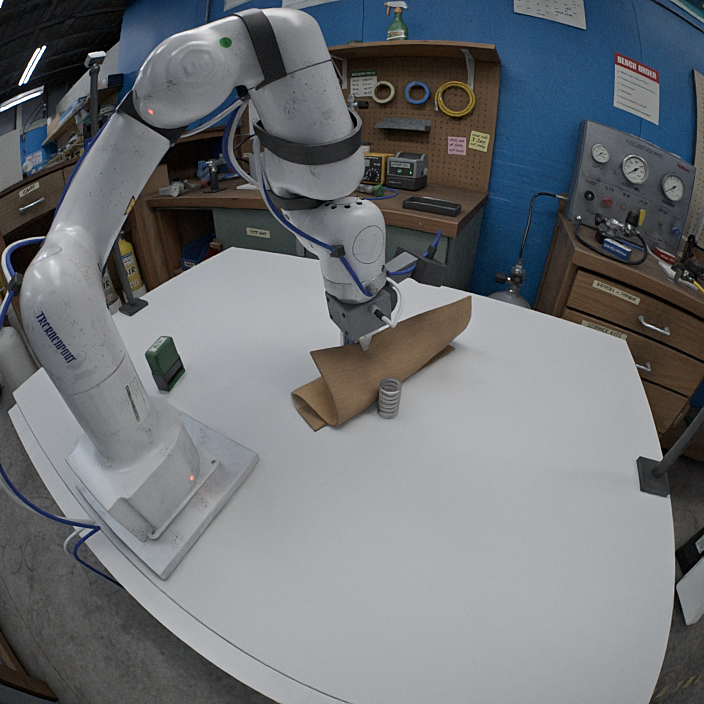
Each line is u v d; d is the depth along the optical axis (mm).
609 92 715
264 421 437
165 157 1525
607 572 248
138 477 254
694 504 903
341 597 260
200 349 560
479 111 1018
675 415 736
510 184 1160
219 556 283
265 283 772
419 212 811
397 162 1034
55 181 767
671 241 786
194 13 1093
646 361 727
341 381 431
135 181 255
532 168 1076
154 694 449
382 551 301
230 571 271
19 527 742
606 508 316
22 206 671
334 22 990
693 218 766
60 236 202
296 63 185
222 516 321
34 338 161
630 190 790
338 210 319
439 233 415
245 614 237
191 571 264
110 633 577
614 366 549
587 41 613
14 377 864
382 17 910
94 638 533
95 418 221
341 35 1029
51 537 780
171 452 284
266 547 298
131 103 177
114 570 244
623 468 361
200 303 695
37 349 168
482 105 997
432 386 501
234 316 650
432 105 1084
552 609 230
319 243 319
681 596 530
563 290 788
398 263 424
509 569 276
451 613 244
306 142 240
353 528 322
